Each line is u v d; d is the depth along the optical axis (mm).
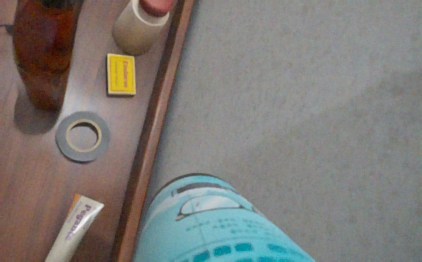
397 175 105
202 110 287
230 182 205
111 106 357
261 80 210
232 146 217
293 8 201
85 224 303
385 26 129
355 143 126
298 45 183
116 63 353
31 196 297
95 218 329
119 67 354
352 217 117
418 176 98
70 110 330
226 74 264
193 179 91
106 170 344
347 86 139
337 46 153
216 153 236
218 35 311
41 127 311
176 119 347
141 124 375
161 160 350
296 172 153
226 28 297
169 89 355
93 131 341
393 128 112
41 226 298
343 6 157
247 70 232
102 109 351
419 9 115
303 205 142
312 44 172
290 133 166
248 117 210
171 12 423
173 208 66
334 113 142
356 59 139
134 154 365
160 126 342
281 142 170
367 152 120
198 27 383
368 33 137
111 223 338
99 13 363
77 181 324
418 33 113
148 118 361
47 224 301
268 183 170
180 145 310
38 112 311
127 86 357
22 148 298
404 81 114
